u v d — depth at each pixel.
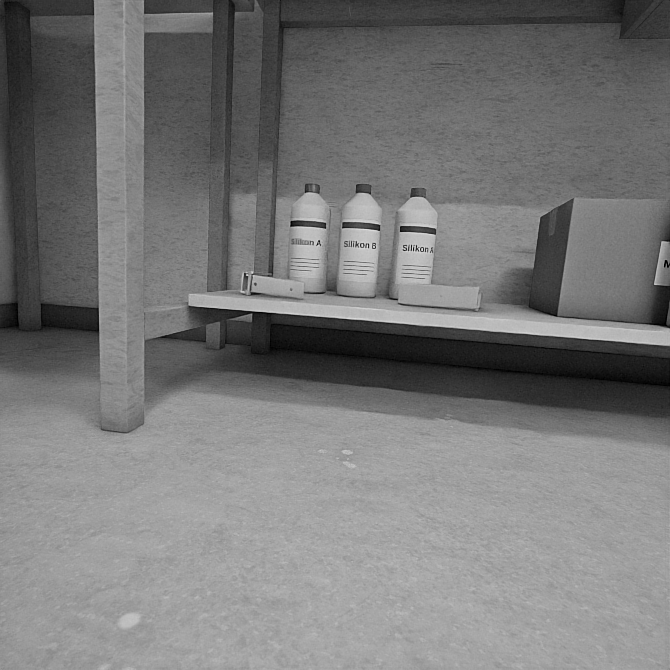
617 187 1.056
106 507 0.405
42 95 1.256
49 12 1.164
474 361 1.156
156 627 0.277
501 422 0.725
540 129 1.065
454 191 1.116
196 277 1.259
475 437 0.648
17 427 0.573
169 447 0.543
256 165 1.187
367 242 0.884
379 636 0.282
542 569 0.359
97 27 0.506
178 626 0.279
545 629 0.296
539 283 0.892
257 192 1.086
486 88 1.071
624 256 0.709
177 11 1.119
